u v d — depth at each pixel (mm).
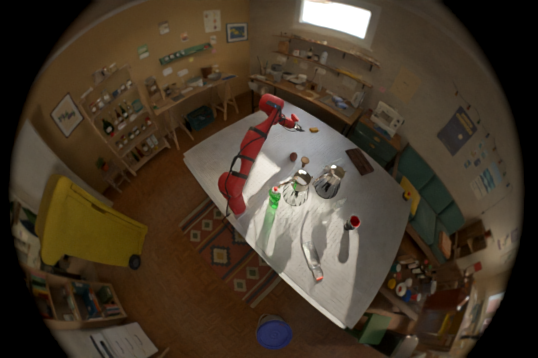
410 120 1160
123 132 1448
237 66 2225
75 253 390
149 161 1962
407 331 764
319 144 1218
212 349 872
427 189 1260
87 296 466
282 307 1172
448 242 931
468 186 684
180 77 1637
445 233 1085
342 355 813
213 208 1639
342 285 697
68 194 381
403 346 371
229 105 2694
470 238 620
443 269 1117
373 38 773
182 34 1066
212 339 940
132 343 486
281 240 830
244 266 1361
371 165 1100
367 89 1374
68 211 379
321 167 1095
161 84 1481
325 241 831
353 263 760
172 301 1095
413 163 1319
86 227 562
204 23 1112
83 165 1019
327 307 636
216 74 1805
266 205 931
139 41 701
